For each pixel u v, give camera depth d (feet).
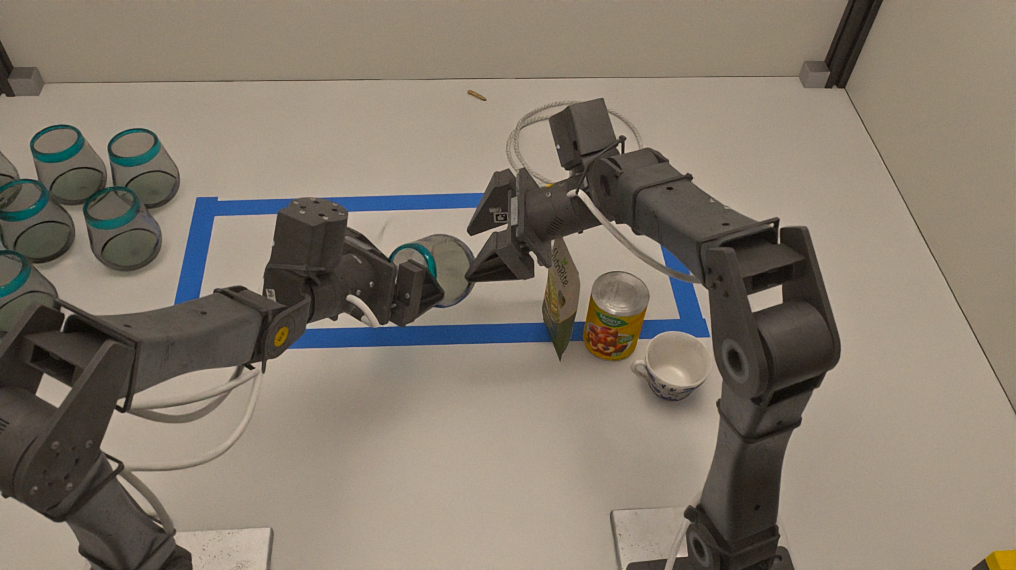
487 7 4.606
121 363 1.943
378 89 4.866
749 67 5.050
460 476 3.318
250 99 4.759
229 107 4.706
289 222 2.651
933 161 4.177
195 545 3.043
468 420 3.482
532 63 4.916
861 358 3.773
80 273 3.894
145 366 2.069
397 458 3.356
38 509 1.911
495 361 3.678
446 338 3.745
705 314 3.897
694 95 4.958
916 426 3.556
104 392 1.926
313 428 3.427
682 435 3.480
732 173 4.531
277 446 3.367
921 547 3.208
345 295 2.893
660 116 4.818
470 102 4.825
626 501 3.279
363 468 3.322
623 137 2.904
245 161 4.428
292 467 3.311
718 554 2.653
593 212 2.904
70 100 4.687
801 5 4.738
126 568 2.341
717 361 2.267
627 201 2.602
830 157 4.652
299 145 4.527
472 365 3.659
